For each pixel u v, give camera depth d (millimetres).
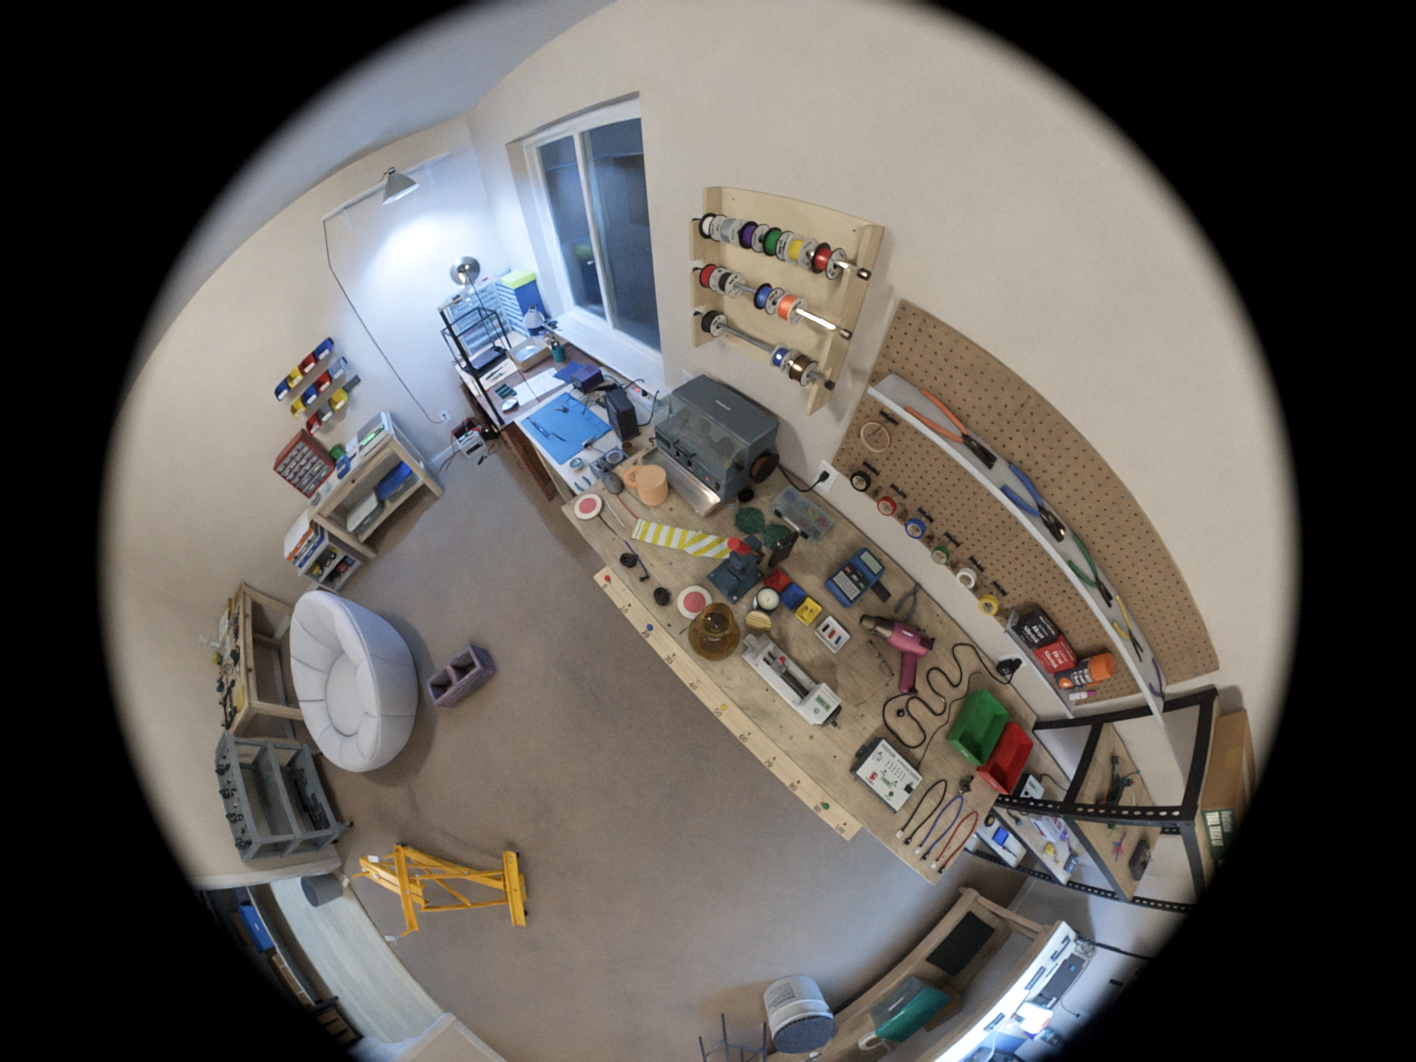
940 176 256
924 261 414
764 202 522
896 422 714
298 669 1165
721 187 546
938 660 914
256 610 1420
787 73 212
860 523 1103
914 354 563
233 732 730
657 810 1479
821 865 1317
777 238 523
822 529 1097
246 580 1256
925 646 859
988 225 269
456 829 1343
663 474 1082
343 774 1362
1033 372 391
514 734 1622
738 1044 719
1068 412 372
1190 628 227
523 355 1761
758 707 884
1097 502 386
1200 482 161
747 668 929
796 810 1464
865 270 469
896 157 276
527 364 1737
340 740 1163
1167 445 208
